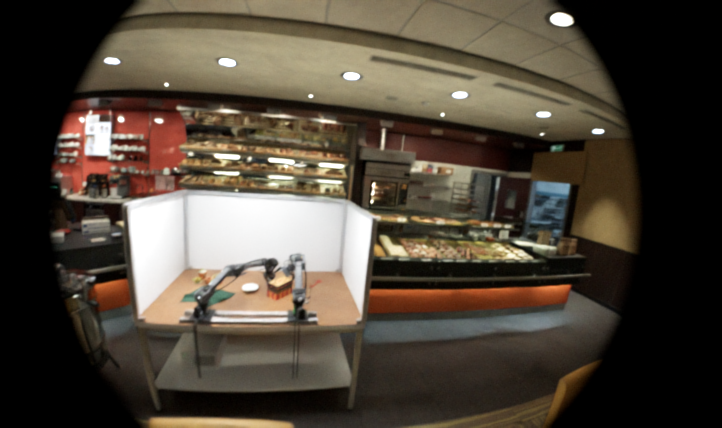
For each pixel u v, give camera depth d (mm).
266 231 2409
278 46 2265
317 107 4316
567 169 4719
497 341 2869
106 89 3663
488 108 3538
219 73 3064
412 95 3409
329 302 1988
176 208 2055
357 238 2071
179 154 5225
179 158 5238
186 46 2270
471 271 3105
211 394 1848
